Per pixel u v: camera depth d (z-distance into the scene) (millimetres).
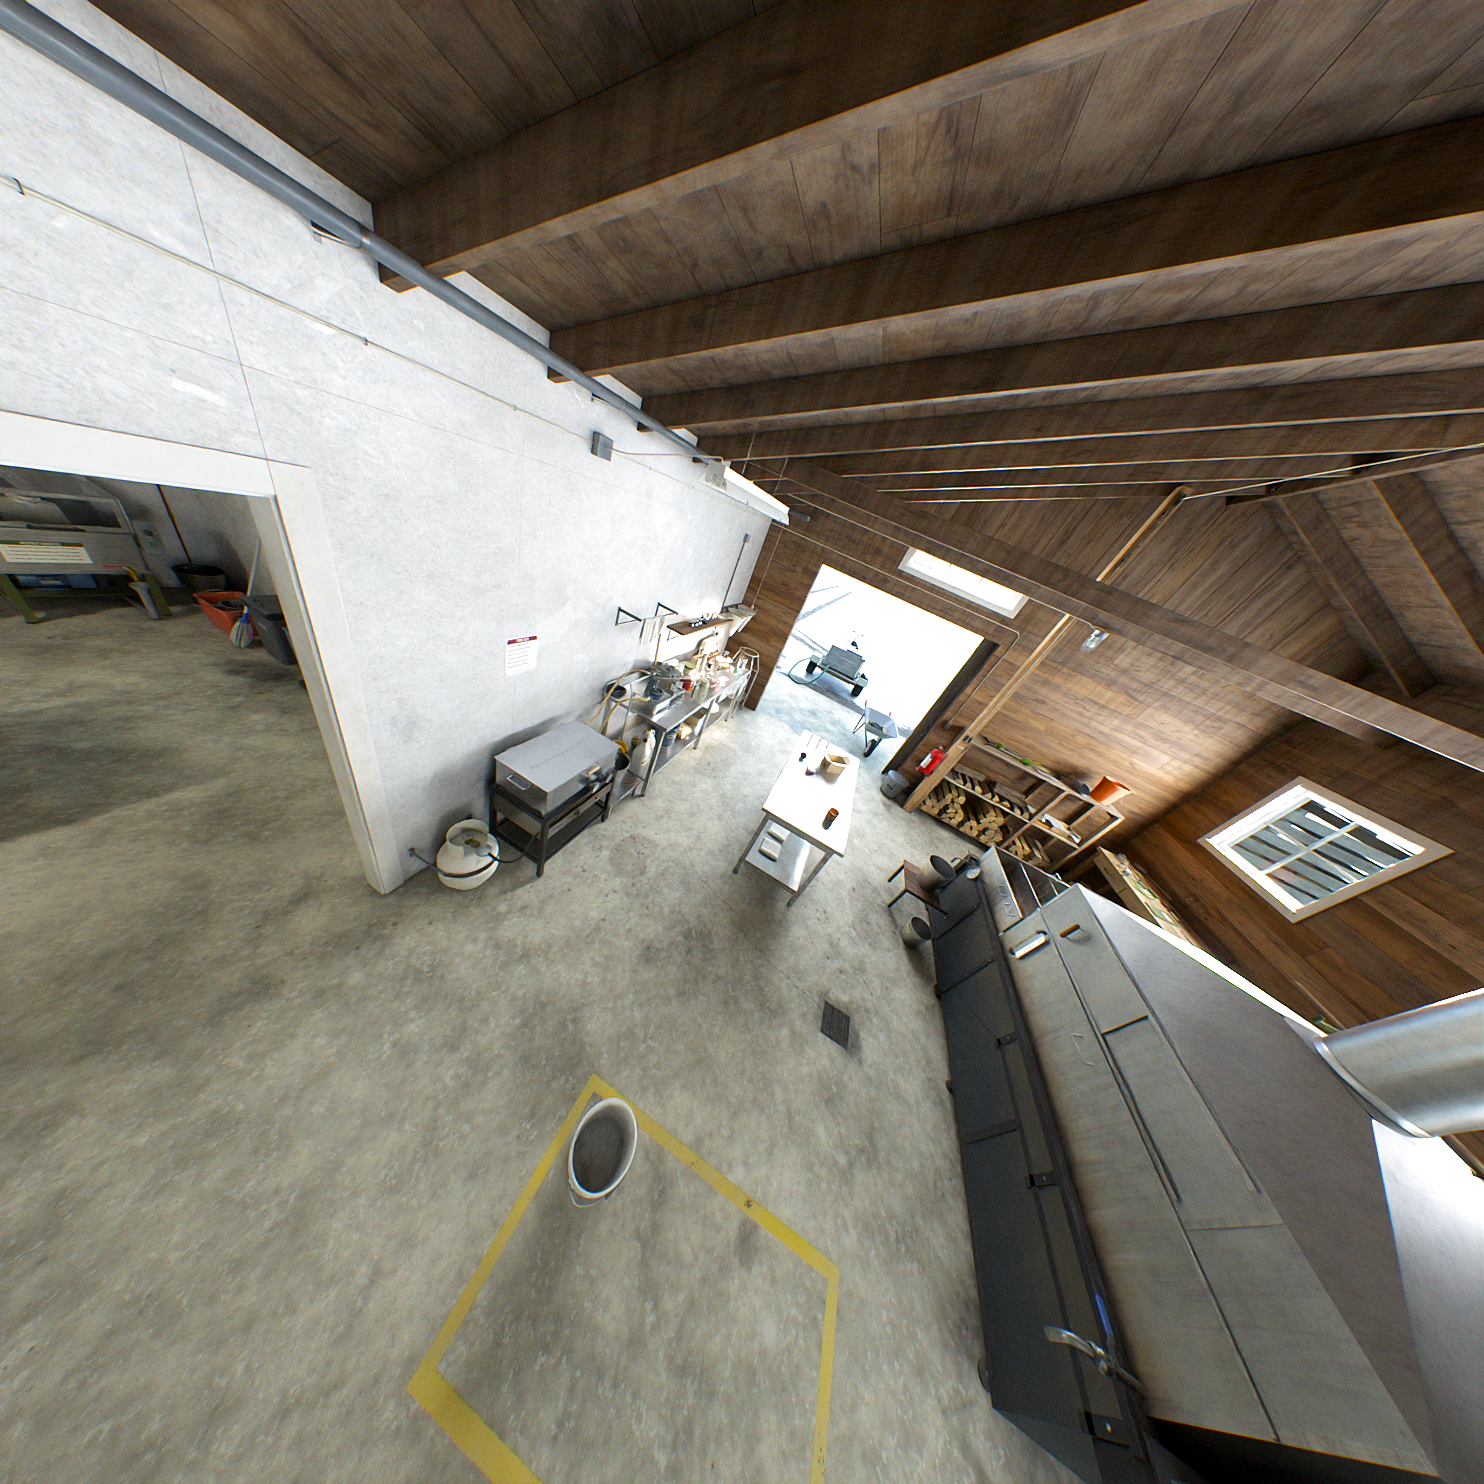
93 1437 915
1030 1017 2039
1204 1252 1141
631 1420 1160
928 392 1513
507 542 1669
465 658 1771
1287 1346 955
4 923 1499
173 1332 1035
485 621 1768
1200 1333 1079
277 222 823
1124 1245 1300
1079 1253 1361
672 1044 1968
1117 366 1305
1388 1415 817
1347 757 3070
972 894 2991
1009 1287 1514
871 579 4370
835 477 2552
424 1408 1070
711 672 4139
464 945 1989
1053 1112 1706
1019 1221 1597
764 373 1639
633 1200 1507
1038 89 655
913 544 3534
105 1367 975
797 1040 2200
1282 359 1176
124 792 1994
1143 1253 1252
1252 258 815
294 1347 1073
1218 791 3817
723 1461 1160
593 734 2565
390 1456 1009
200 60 660
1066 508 3514
